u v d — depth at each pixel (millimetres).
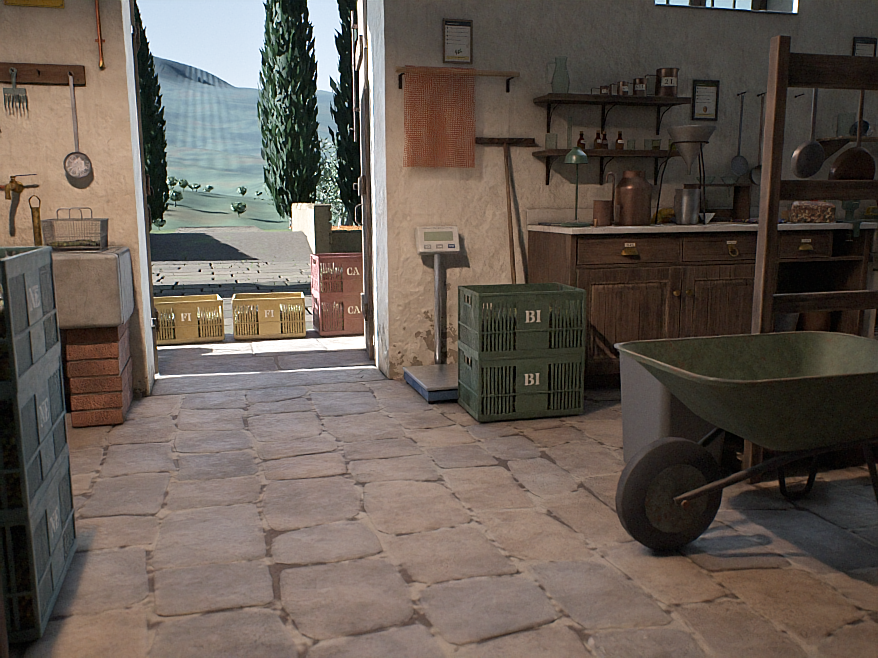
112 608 2019
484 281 4620
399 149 4357
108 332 3575
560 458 3153
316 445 3335
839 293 2847
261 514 2618
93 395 3601
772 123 2646
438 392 3977
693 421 2821
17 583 1829
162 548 2360
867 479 2909
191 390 4316
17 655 1817
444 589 2102
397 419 3728
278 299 5834
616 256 4174
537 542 2388
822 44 4985
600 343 4214
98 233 3862
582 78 4583
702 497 2296
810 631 1892
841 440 2202
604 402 4018
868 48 5072
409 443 3363
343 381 4509
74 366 3559
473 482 2892
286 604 2028
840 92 5079
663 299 4282
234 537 2431
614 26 4585
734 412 2107
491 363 3609
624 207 4320
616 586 2113
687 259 4295
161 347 5586
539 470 3016
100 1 3838
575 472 2995
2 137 3818
